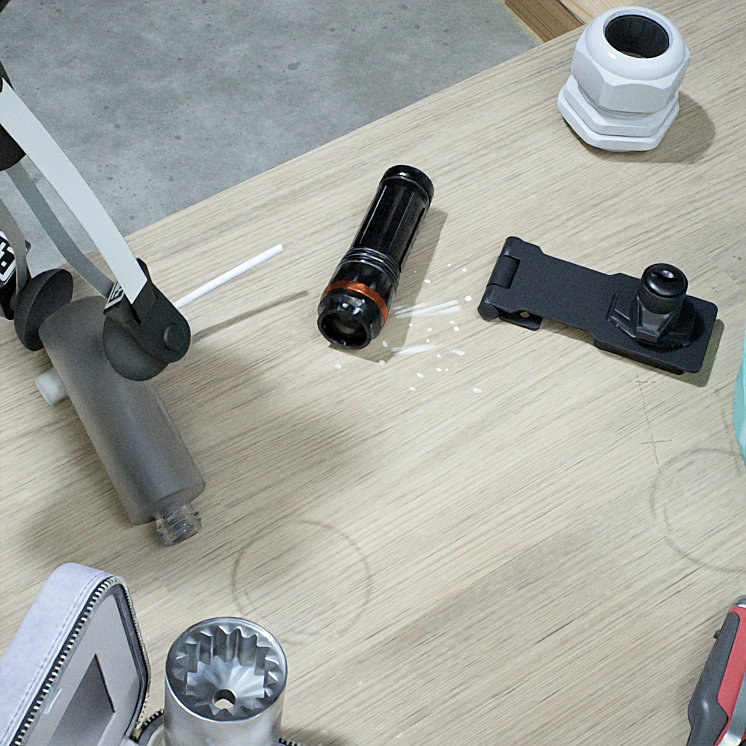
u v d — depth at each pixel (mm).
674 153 888
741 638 693
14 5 1938
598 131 866
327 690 684
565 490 753
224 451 750
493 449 763
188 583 708
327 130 1859
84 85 1869
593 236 847
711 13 959
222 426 758
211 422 759
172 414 760
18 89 1857
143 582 707
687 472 764
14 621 691
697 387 794
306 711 678
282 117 1865
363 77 1915
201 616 699
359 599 711
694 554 738
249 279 811
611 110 861
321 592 711
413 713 681
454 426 769
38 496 728
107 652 583
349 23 1968
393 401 774
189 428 756
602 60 839
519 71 916
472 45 1963
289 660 691
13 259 710
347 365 785
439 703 685
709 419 784
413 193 815
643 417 781
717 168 884
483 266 829
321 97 1890
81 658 559
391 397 776
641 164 881
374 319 771
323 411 768
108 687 594
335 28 1961
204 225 830
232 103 1872
